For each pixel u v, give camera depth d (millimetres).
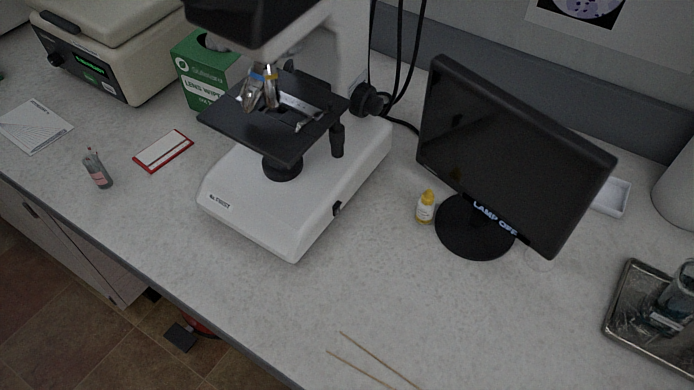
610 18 706
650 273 668
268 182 692
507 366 596
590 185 498
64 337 1547
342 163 702
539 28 777
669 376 588
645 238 708
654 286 657
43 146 822
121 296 1453
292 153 574
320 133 595
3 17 984
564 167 510
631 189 764
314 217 660
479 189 639
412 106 882
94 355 1511
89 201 753
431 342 615
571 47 768
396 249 698
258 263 685
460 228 708
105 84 842
